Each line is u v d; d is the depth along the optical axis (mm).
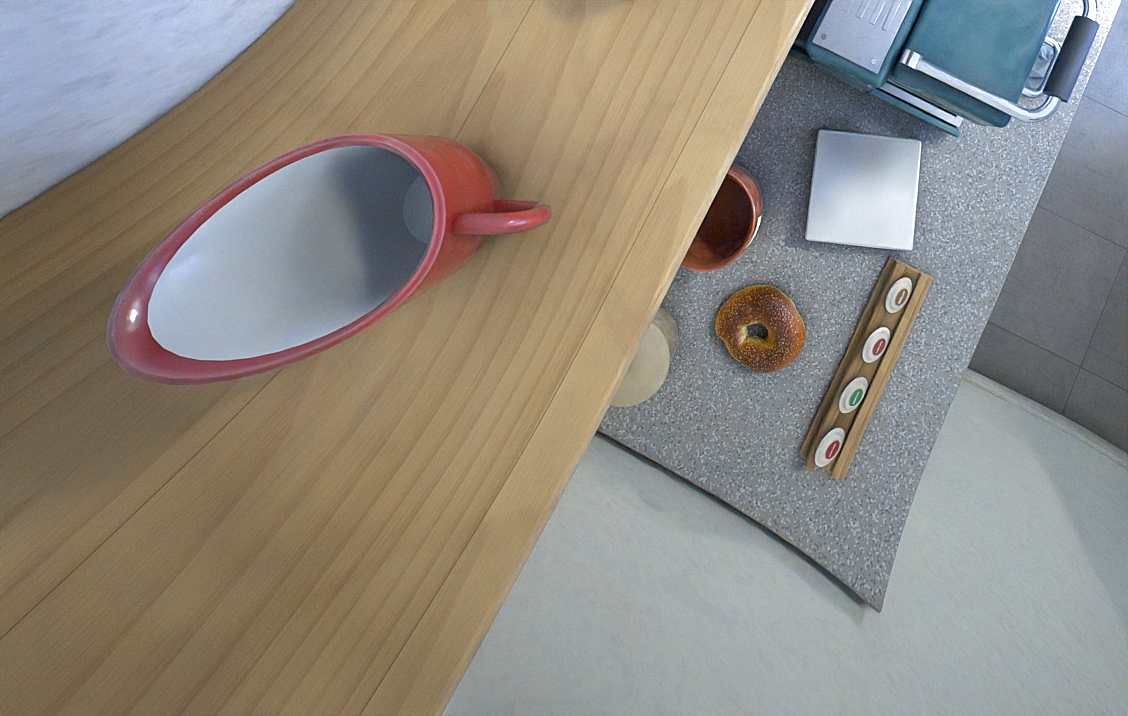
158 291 194
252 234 206
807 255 741
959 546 868
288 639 231
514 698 531
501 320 243
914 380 720
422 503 234
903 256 744
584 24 264
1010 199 759
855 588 686
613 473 683
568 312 244
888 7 494
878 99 775
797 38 553
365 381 240
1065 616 897
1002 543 931
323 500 235
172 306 195
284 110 255
